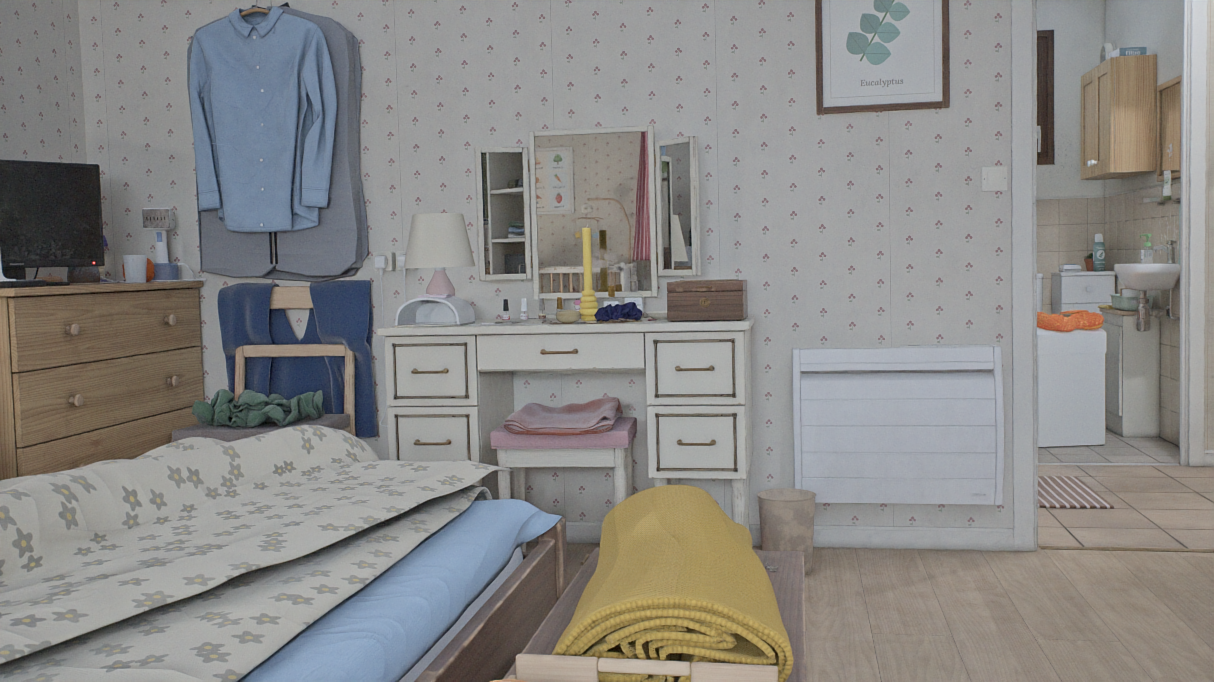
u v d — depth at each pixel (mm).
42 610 1229
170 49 3908
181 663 1157
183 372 3814
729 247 3623
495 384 3540
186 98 3909
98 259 3459
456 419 3359
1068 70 6481
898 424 3452
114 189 3977
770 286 3608
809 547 3301
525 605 1821
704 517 1574
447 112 3754
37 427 3086
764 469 3648
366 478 1949
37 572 1382
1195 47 4692
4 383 3021
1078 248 6531
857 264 3557
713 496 3682
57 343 3173
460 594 1585
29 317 3061
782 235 3592
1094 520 3892
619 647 1331
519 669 1222
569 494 3765
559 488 3769
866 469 3486
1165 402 5468
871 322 3561
